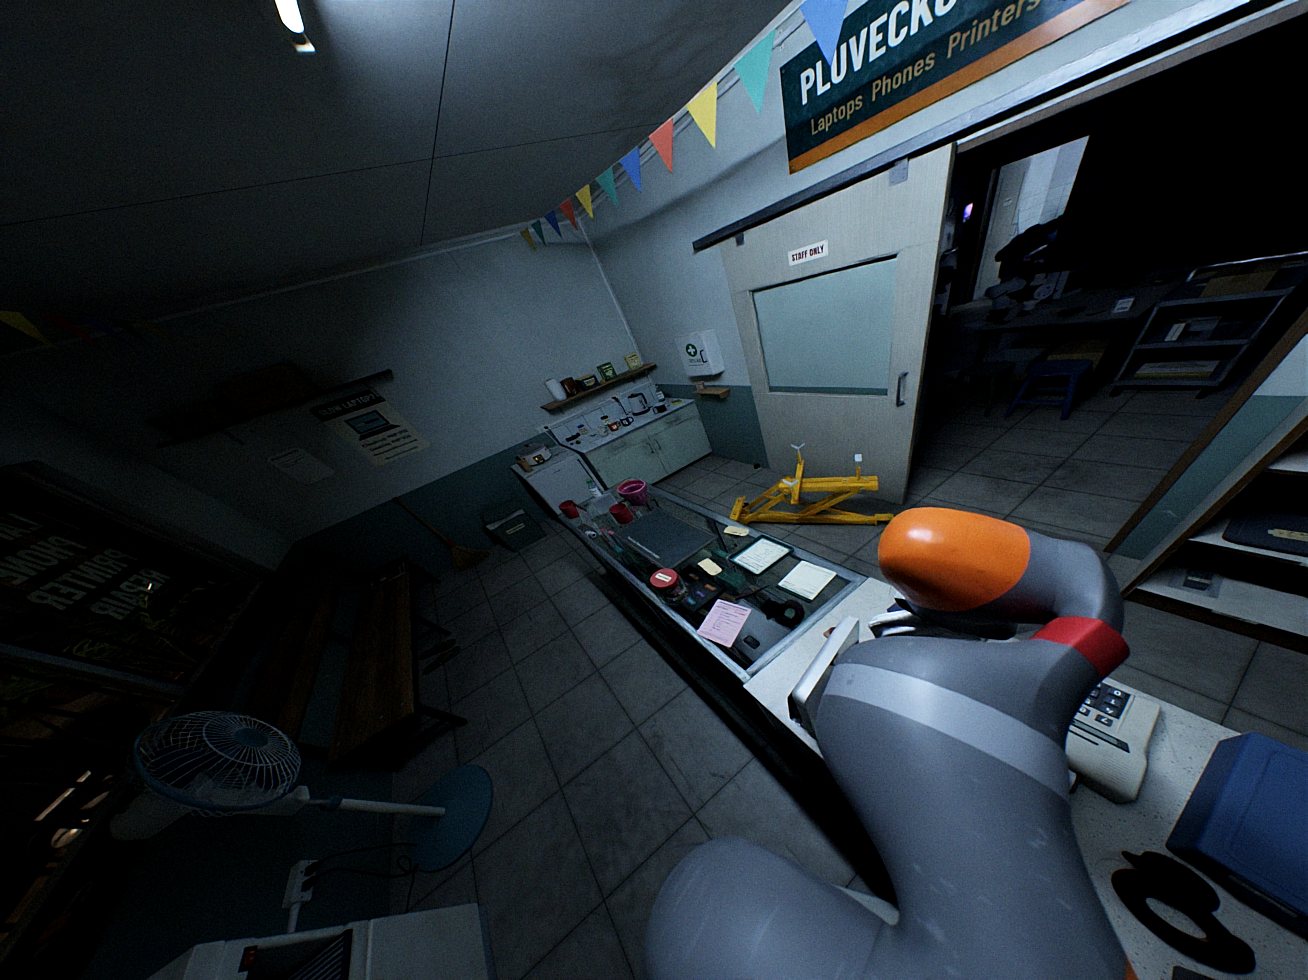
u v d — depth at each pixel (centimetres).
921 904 17.2
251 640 155.9
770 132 142.4
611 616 216.2
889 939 17.7
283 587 195.9
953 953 15.6
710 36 116.7
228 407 203.5
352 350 224.1
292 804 102.9
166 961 83.6
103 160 86.6
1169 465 191.9
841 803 116.2
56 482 156.4
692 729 148.5
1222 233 350.3
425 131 115.7
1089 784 52.7
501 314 257.9
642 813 129.2
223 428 209.3
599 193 227.1
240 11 65.6
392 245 202.3
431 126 114.3
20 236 101.7
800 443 251.8
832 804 116.6
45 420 169.0
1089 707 59.8
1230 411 108.4
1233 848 42.1
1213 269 229.7
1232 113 332.9
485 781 152.9
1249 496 117.4
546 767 152.5
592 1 88.7
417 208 167.6
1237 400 106.0
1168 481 129.6
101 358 176.7
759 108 97.1
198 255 143.6
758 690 79.8
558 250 259.2
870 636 82.8
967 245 522.8
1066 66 86.8
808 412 226.1
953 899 16.6
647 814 128.6
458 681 207.6
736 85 139.7
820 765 91.9
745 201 167.8
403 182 141.3
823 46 81.8
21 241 103.7
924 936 16.6
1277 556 102.0
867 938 17.5
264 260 167.4
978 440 259.0
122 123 79.1
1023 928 15.2
